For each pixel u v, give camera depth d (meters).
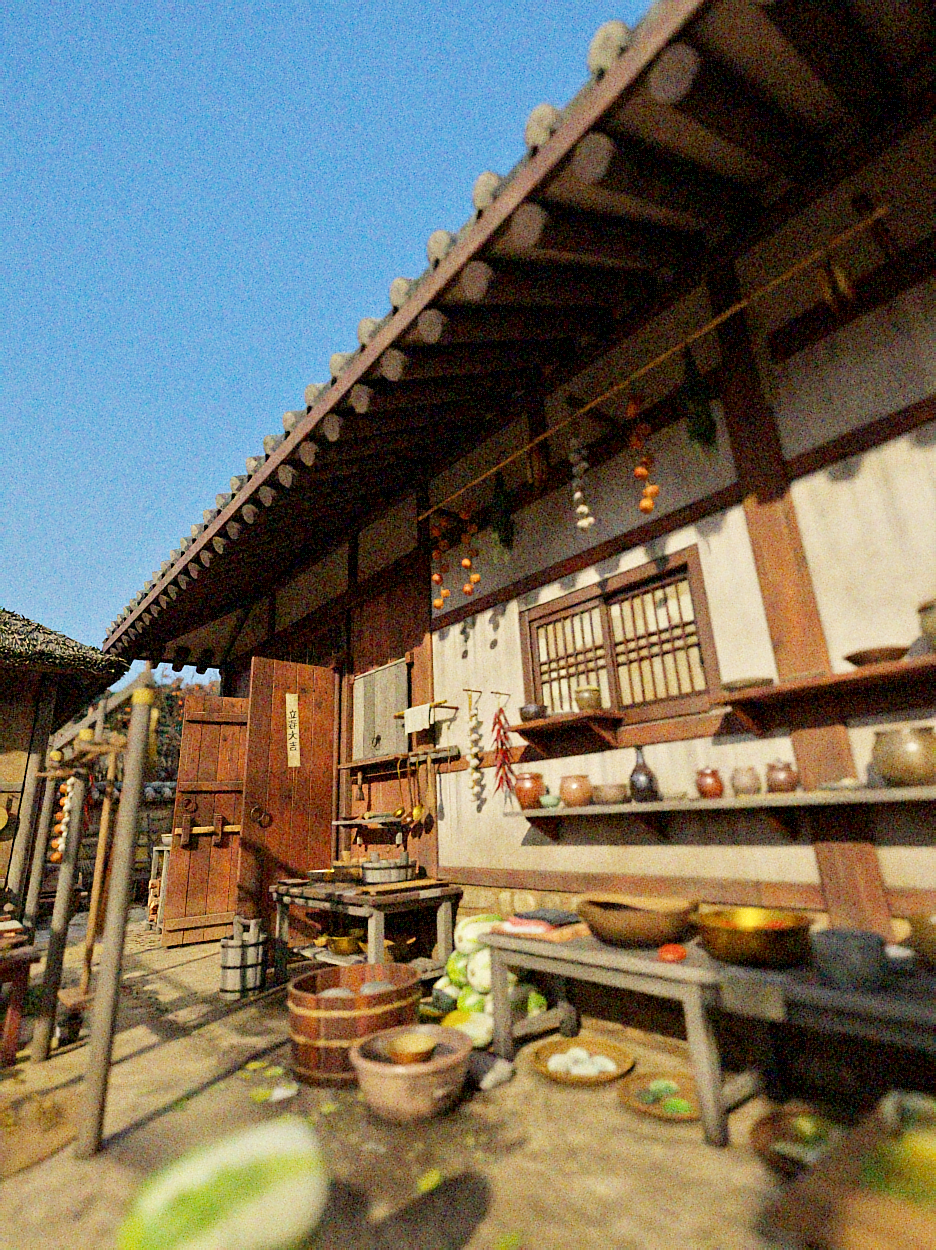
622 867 2.709
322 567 5.702
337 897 3.306
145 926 6.108
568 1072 2.239
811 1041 2.042
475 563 3.883
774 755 2.291
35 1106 2.103
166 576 4.982
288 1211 0.889
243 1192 0.870
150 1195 0.856
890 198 2.327
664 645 2.826
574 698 3.143
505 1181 1.608
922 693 1.960
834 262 2.049
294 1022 2.353
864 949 1.540
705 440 2.426
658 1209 1.469
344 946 3.550
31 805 5.819
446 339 2.449
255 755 4.300
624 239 2.378
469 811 3.543
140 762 2.199
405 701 4.161
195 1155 0.918
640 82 1.735
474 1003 2.758
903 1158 1.080
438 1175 1.638
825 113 2.406
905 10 1.988
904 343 2.183
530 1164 1.680
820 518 2.303
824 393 2.369
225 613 6.824
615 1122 1.883
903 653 1.898
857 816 2.029
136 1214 0.848
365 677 4.628
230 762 5.672
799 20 1.564
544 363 3.371
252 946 3.547
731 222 2.657
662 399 2.942
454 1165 1.692
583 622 3.180
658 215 2.579
